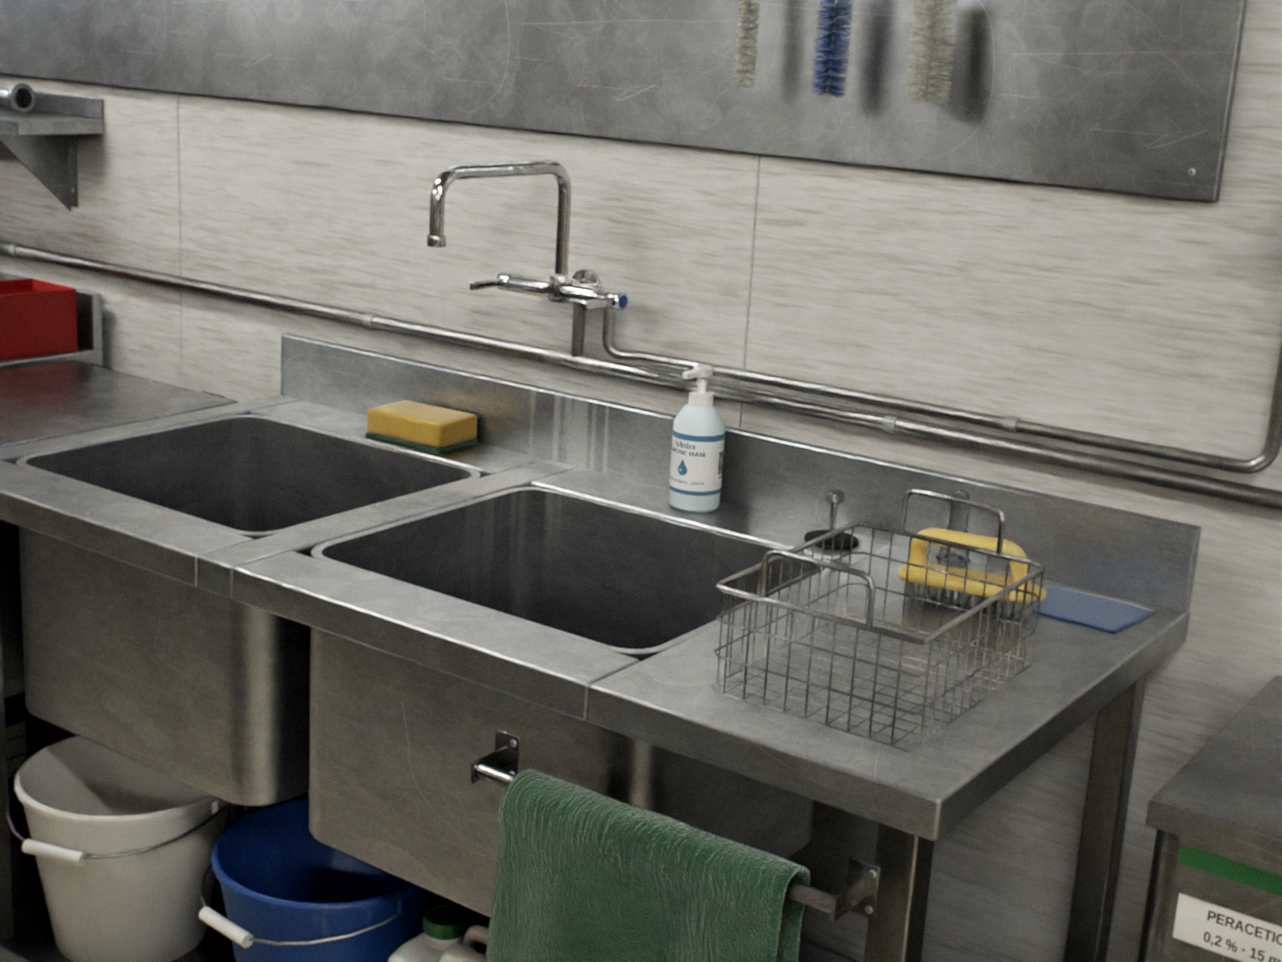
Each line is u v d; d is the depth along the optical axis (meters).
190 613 2.092
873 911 1.460
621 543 2.221
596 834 1.537
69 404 2.615
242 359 2.830
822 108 2.101
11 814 2.774
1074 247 1.962
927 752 1.505
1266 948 1.467
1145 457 1.957
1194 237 1.880
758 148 2.165
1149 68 1.860
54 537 2.076
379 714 1.925
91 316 2.980
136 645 2.167
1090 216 1.944
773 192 2.182
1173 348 1.916
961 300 2.056
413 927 2.153
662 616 2.203
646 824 1.523
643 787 1.752
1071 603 1.929
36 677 2.311
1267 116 1.813
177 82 2.778
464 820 1.876
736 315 2.247
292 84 2.626
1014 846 2.147
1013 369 2.033
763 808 1.972
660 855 1.510
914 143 2.038
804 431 2.218
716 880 1.481
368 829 1.971
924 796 1.421
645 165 2.289
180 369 2.928
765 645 1.744
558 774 1.781
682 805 1.813
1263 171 1.825
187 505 2.537
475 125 2.449
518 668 1.664
